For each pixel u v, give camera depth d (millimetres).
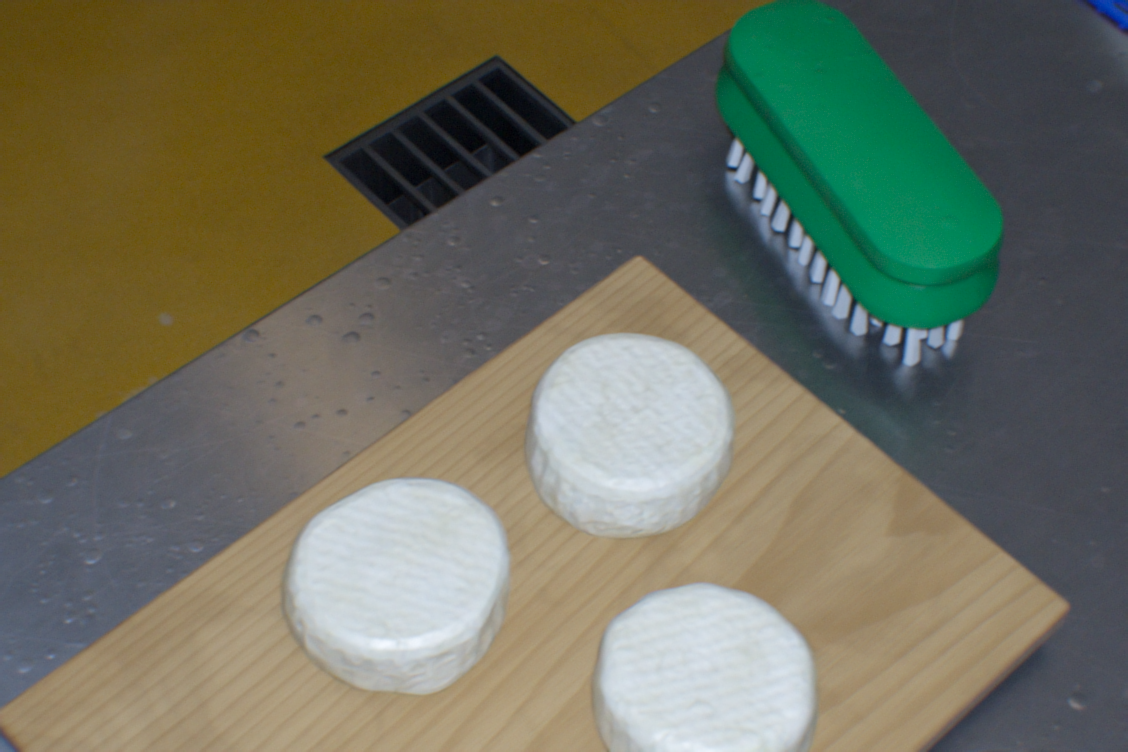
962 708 816
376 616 787
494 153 2380
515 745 798
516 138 2372
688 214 1007
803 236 993
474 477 874
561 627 831
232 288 2106
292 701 808
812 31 977
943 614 838
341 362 948
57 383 2028
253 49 2317
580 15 2362
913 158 928
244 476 908
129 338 2064
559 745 799
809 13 984
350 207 2176
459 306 969
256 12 2354
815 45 971
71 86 2276
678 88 1060
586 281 980
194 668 816
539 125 2311
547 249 992
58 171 2198
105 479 905
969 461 921
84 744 795
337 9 2360
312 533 808
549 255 989
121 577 875
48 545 884
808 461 883
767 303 974
